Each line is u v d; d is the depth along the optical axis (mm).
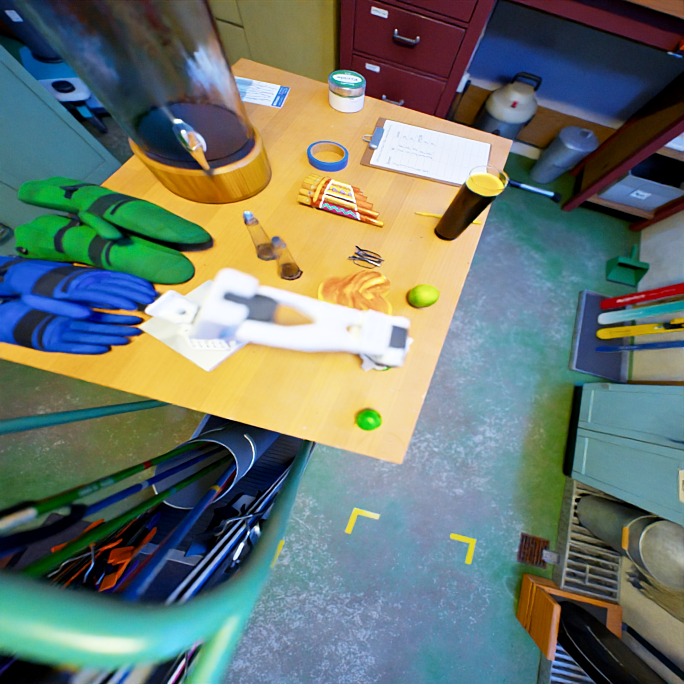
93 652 113
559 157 1462
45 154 1003
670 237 1433
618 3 817
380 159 532
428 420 1114
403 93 1217
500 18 1165
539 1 854
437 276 464
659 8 782
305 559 916
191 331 205
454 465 1069
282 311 410
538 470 1101
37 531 229
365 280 397
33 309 322
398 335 222
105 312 379
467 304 1317
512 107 1273
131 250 364
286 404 367
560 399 1213
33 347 322
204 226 442
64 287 315
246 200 468
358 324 218
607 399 1034
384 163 530
